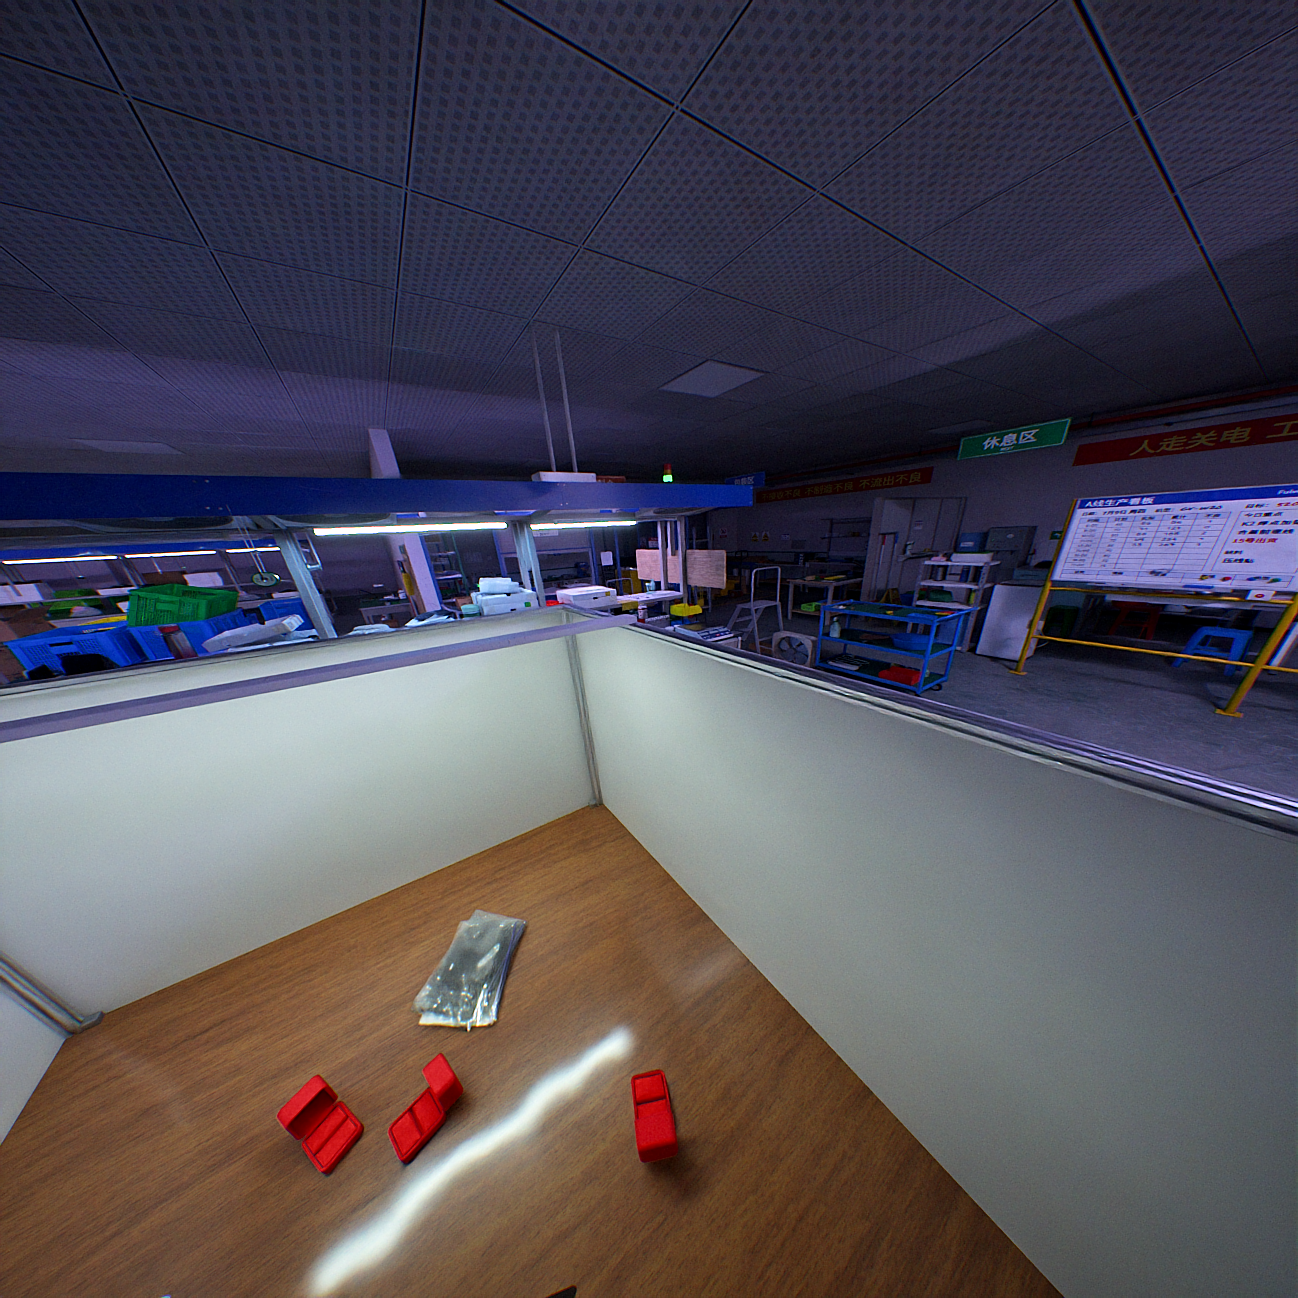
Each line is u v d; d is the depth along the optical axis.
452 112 1.036
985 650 3.868
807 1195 0.478
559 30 0.879
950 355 2.785
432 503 1.582
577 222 1.422
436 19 0.851
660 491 2.107
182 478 1.219
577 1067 0.605
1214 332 2.649
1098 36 0.948
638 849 1.015
